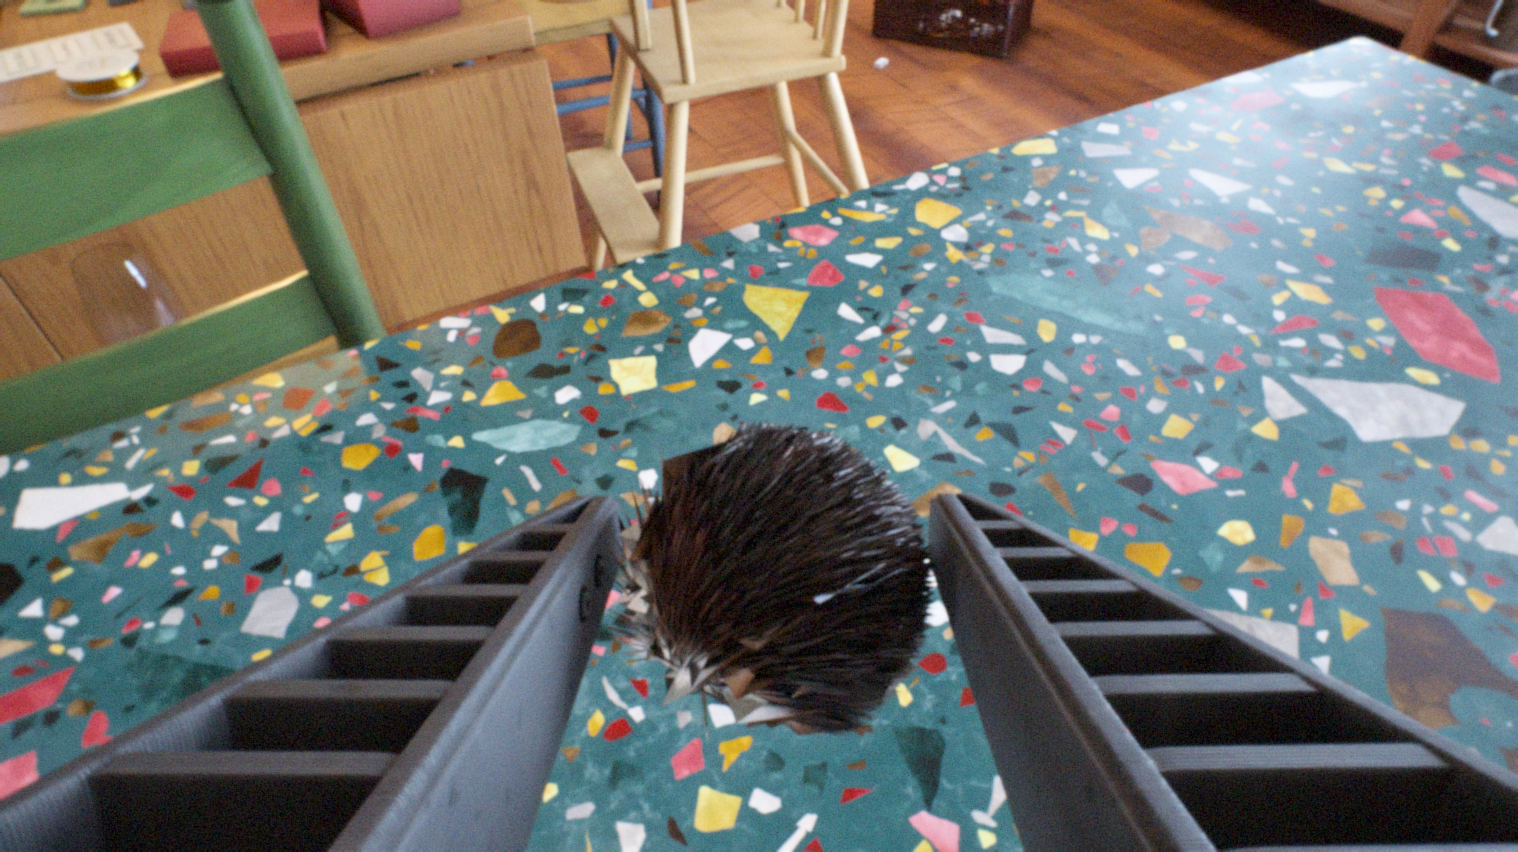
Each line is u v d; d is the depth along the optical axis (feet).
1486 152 2.415
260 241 3.592
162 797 0.189
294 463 1.700
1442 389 1.770
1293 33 9.597
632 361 1.884
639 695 1.348
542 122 3.865
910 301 2.006
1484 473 1.614
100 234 3.301
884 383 1.819
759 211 7.311
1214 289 2.014
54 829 0.181
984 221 2.225
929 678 1.357
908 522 0.358
